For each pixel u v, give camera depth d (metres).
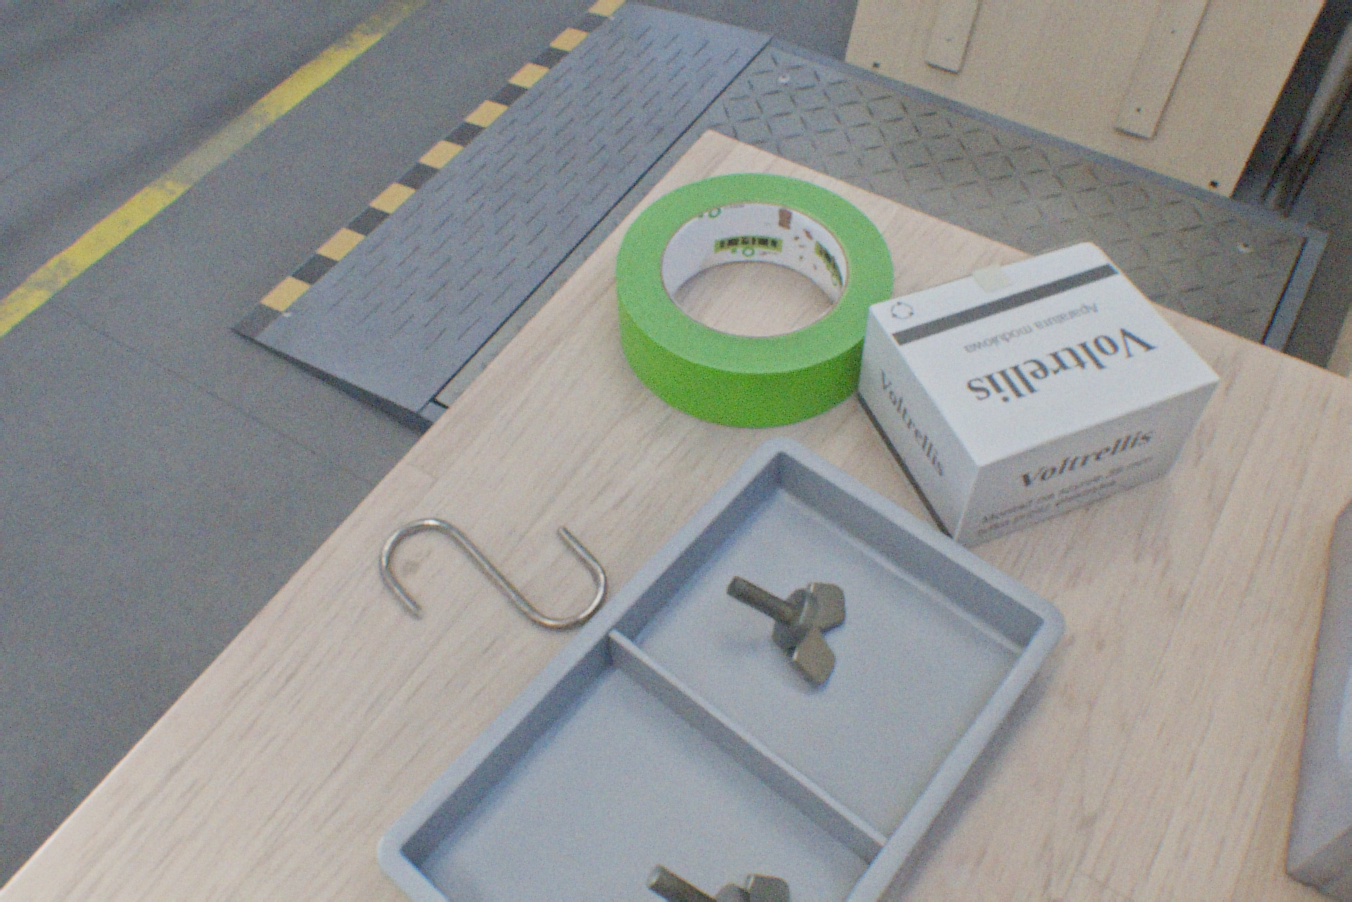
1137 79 1.791
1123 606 0.437
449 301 1.685
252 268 1.775
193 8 2.182
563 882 0.375
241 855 0.385
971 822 0.389
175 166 1.915
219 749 0.407
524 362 0.511
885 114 1.911
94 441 1.582
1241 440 0.482
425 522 0.457
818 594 0.426
